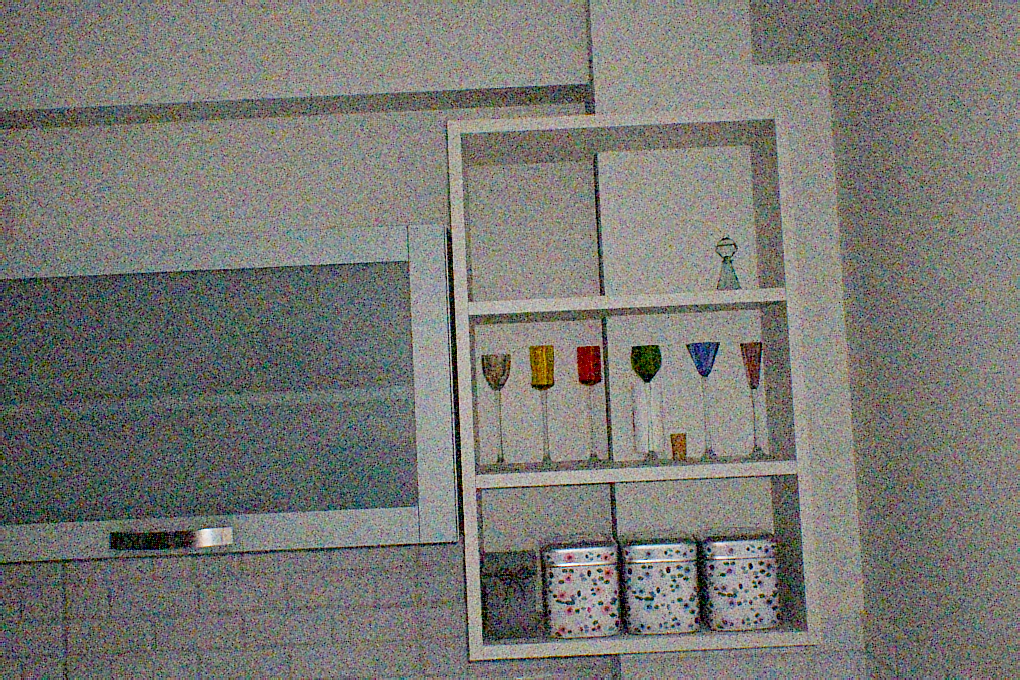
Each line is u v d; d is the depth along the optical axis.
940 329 1.082
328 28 1.504
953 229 1.039
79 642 1.539
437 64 1.499
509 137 1.301
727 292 1.255
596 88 1.414
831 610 1.366
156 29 1.505
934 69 1.067
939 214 1.071
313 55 1.501
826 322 1.391
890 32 1.182
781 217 1.260
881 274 1.246
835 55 1.380
